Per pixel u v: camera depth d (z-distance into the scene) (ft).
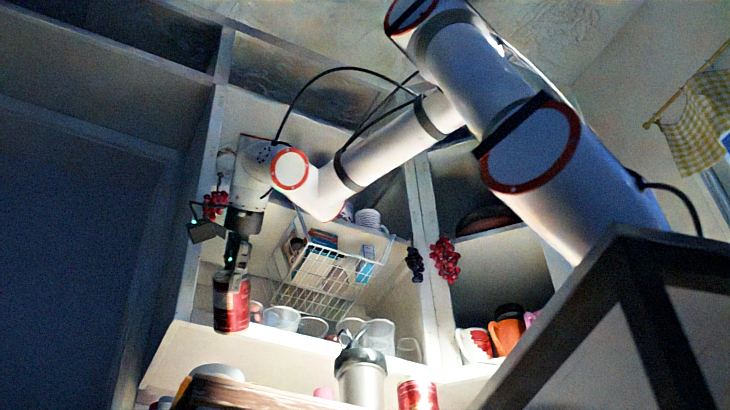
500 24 7.734
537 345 2.213
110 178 7.291
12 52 6.452
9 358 12.053
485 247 6.518
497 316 6.266
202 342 5.134
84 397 13.061
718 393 2.520
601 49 8.027
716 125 5.854
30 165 8.986
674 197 6.401
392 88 8.159
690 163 6.198
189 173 6.596
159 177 7.303
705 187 6.106
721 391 2.511
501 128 2.518
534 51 8.000
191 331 5.031
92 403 13.228
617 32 7.882
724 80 6.142
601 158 2.339
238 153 4.484
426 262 6.405
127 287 10.810
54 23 6.246
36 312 11.178
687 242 1.950
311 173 4.292
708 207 6.019
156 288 6.146
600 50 8.036
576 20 7.742
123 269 10.496
